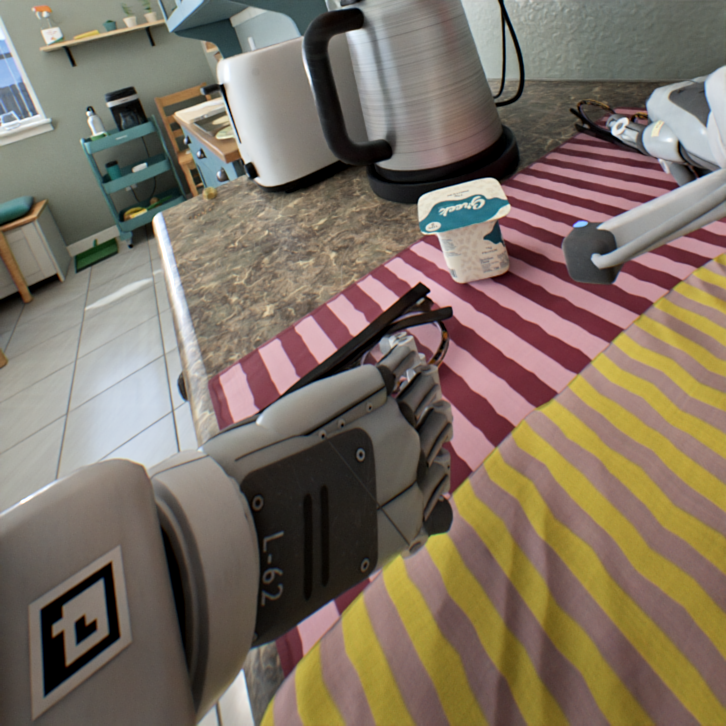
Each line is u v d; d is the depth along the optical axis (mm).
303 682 134
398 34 405
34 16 2804
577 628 129
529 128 538
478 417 202
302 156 538
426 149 418
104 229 3028
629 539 145
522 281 281
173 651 72
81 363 1761
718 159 140
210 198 604
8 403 1644
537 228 332
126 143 3096
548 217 342
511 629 133
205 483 97
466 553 153
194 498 93
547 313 250
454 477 180
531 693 120
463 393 216
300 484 108
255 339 297
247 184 625
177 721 67
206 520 90
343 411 127
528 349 230
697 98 163
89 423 1436
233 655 83
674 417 177
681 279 248
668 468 161
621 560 141
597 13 617
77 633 68
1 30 2770
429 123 413
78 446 1356
